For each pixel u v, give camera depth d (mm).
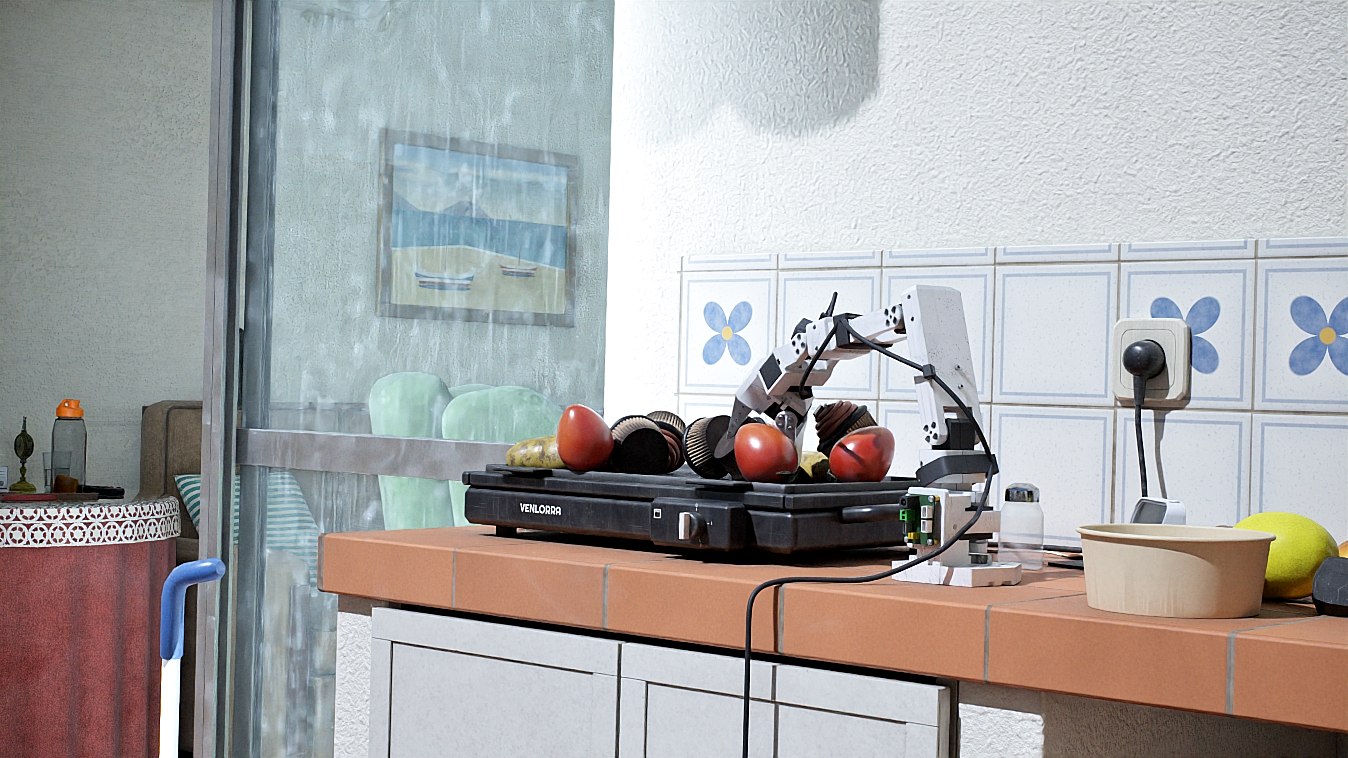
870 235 2310
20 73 5366
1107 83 2112
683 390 2472
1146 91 2082
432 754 1953
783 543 1817
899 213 2284
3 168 5335
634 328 2549
